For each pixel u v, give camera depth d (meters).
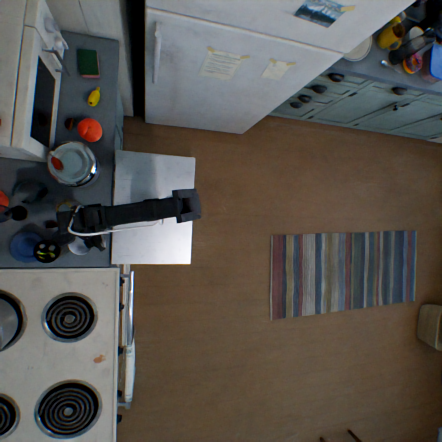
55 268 1.012
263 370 2.266
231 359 2.185
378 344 2.596
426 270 2.743
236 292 2.182
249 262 2.206
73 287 1.032
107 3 0.859
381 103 1.808
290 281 2.307
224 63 1.106
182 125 1.950
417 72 1.469
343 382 2.494
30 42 0.740
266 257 2.246
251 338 2.228
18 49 0.732
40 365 1.006
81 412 1.036
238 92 1.377
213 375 2.147
